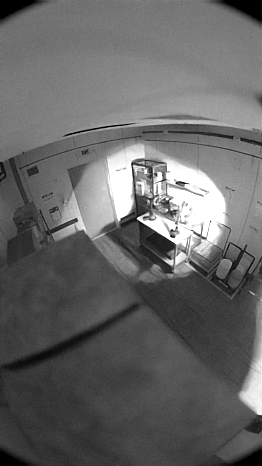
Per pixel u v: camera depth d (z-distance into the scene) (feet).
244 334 5.759
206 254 9.687
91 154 10.100
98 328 1.910
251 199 6.632
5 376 1.039
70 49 0.241
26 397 0.875
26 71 0.277
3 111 0.570
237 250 8.763
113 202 13.538
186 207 9.911
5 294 2.272
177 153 9.731
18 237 4.120
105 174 12.034
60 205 10.784
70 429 0.626
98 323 1.856
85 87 0.738
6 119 0.752
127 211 14.724
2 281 2.543
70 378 1.229
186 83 0.755
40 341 1.613
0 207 5.002
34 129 1.759
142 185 12.212
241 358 4.764
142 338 1.638
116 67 0.495
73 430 0.621
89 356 1.483
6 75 0.225
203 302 8.044
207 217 9.788
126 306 2.032
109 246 13.191
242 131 5.212
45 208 10.189
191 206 10.826
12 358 1.314
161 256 10.571
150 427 0.694
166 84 0.827
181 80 0.702
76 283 2.437
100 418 0.815
